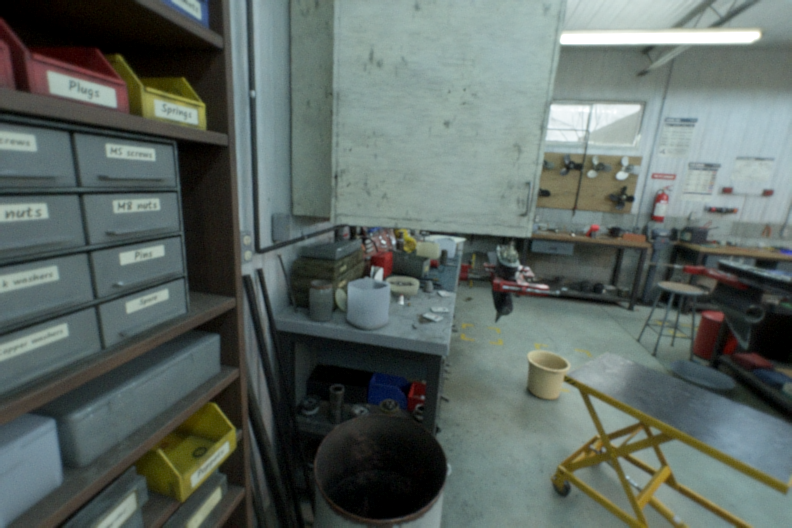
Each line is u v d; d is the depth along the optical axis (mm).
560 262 5188
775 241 4583
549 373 2375
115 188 457
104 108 442
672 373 2814
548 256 5204
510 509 1599
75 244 430
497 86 1125
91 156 426
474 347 3180
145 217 504
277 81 1271
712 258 4257
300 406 1607
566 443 2042
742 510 1672
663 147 4607
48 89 381
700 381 2833
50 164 384
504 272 2041
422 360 1278
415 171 1198
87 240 434
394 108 1154
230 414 771
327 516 867
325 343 1346
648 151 4659
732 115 4392
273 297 1405
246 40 1080
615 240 4345
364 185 1216
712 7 3166
